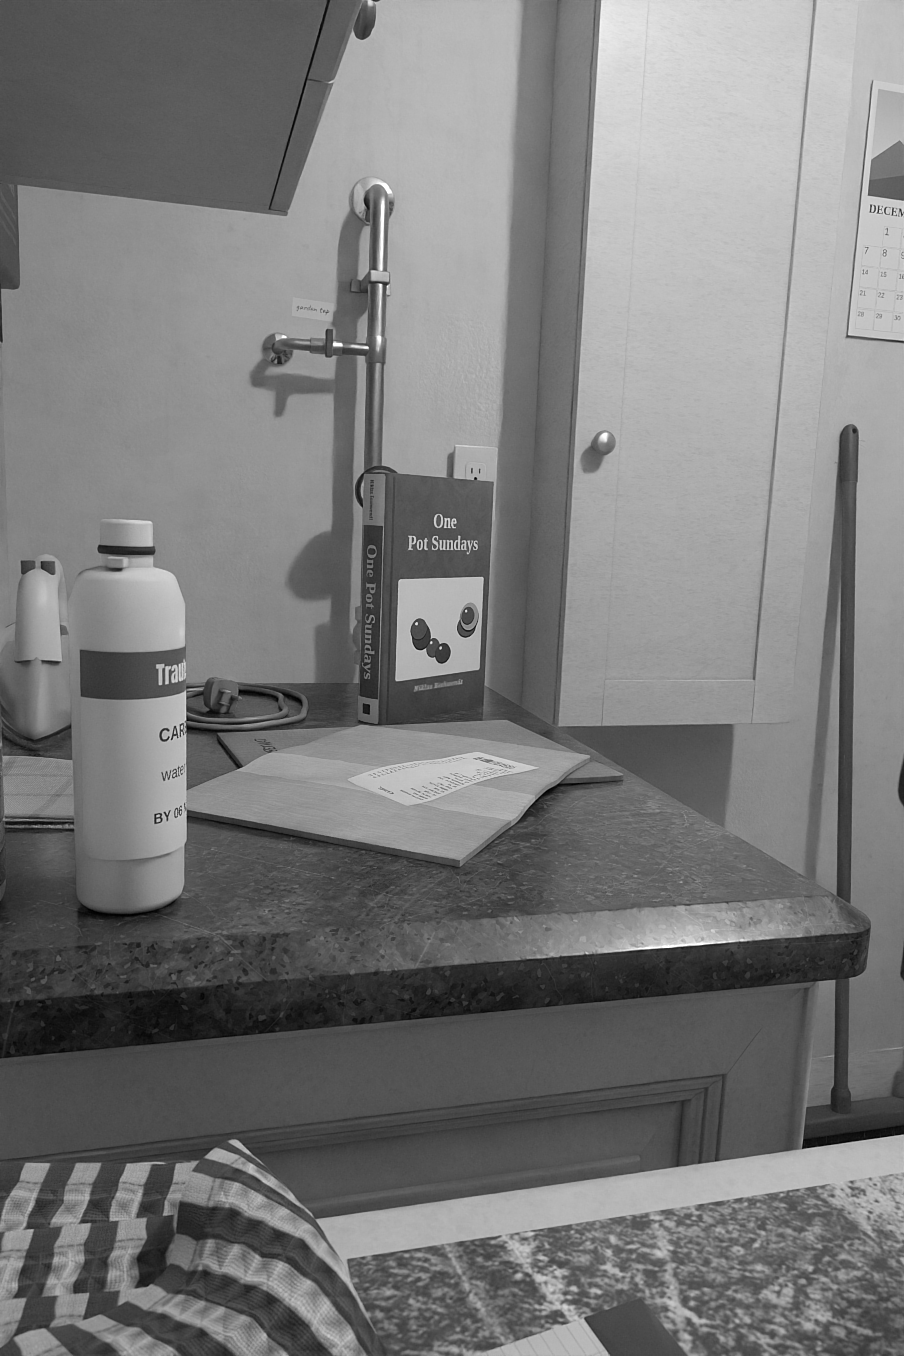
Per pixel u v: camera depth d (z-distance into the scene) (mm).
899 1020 1973
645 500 1477
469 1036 501
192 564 1482
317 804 655
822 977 532
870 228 1668
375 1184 503
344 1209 496
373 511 915
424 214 1485
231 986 448
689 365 1459
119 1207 337
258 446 1479
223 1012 449
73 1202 338
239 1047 470
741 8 1392
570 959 491
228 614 1508
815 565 1754
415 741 831
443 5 1443
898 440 1756
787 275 1475
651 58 1371
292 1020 458
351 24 650
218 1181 309
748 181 1436
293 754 763
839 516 1751
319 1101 483
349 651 1565
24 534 1416
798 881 570
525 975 486
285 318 1458
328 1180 498
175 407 1440
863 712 1831
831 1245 364
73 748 479
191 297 1421
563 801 713
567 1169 527
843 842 1724
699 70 1391
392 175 1464
